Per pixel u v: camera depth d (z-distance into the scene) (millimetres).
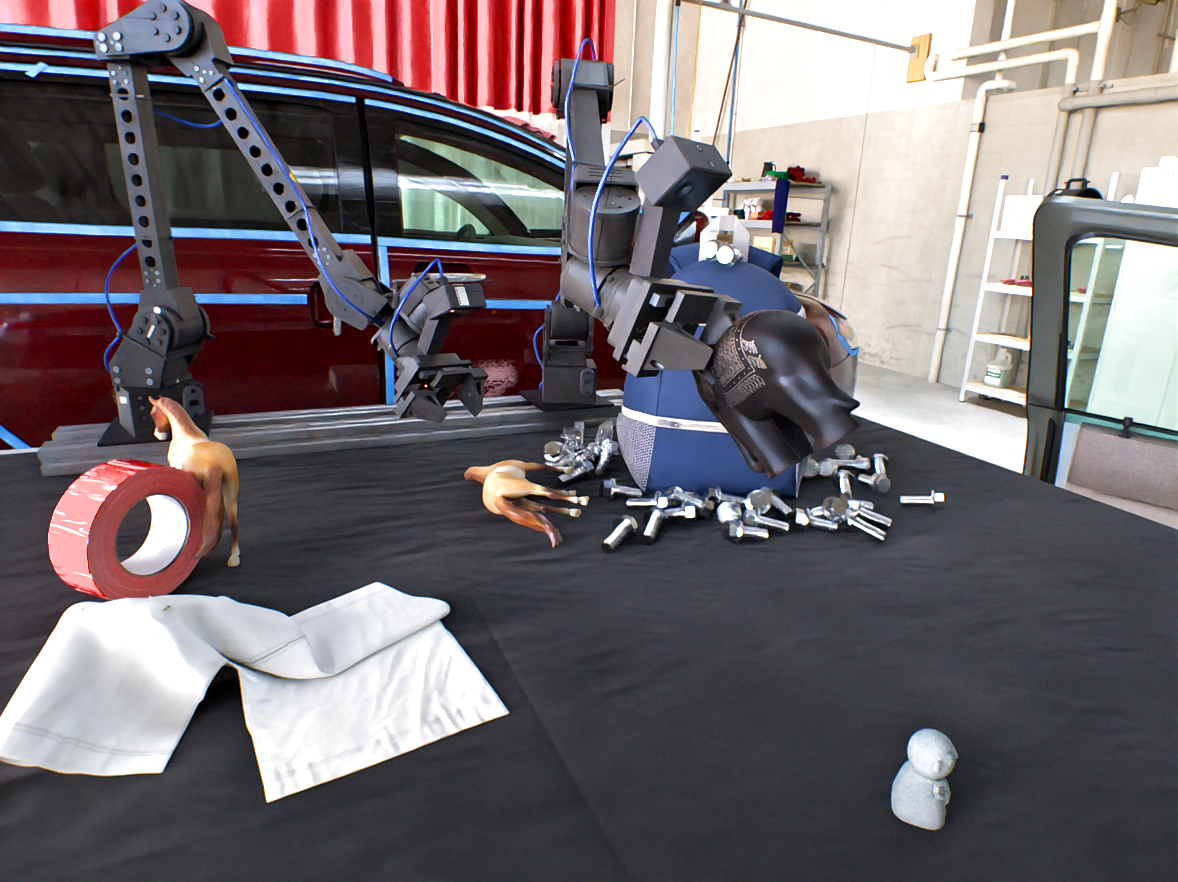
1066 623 693
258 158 902
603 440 1042
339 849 409
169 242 960
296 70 2031
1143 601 742
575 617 668
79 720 458
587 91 916
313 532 815
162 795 438
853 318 7334
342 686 550
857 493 1022
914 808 439
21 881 373
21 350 1666
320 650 580
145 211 925
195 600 524
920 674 603
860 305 7231
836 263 7482
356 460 1058
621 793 462
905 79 6475
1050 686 592
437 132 2143
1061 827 445
